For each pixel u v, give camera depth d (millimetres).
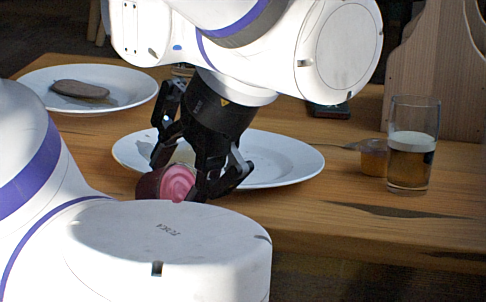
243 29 1053
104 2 1204
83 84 2178
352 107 2202
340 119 2124
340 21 1071
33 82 2145
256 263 986
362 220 1664
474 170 1902
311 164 1800
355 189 1783
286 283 3451
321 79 1073
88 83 2210
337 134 2038
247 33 1056
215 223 1044
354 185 1799
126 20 1185
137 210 1062
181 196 1464
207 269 958
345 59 1086
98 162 1824
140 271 951
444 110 2035
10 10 6665
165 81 1432
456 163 1930
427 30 2009
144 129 1996
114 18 1197
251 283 985
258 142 1901
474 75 2012
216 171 1434
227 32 1058
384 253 1608
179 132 1429
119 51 1201
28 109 1084
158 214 1056
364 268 3589
